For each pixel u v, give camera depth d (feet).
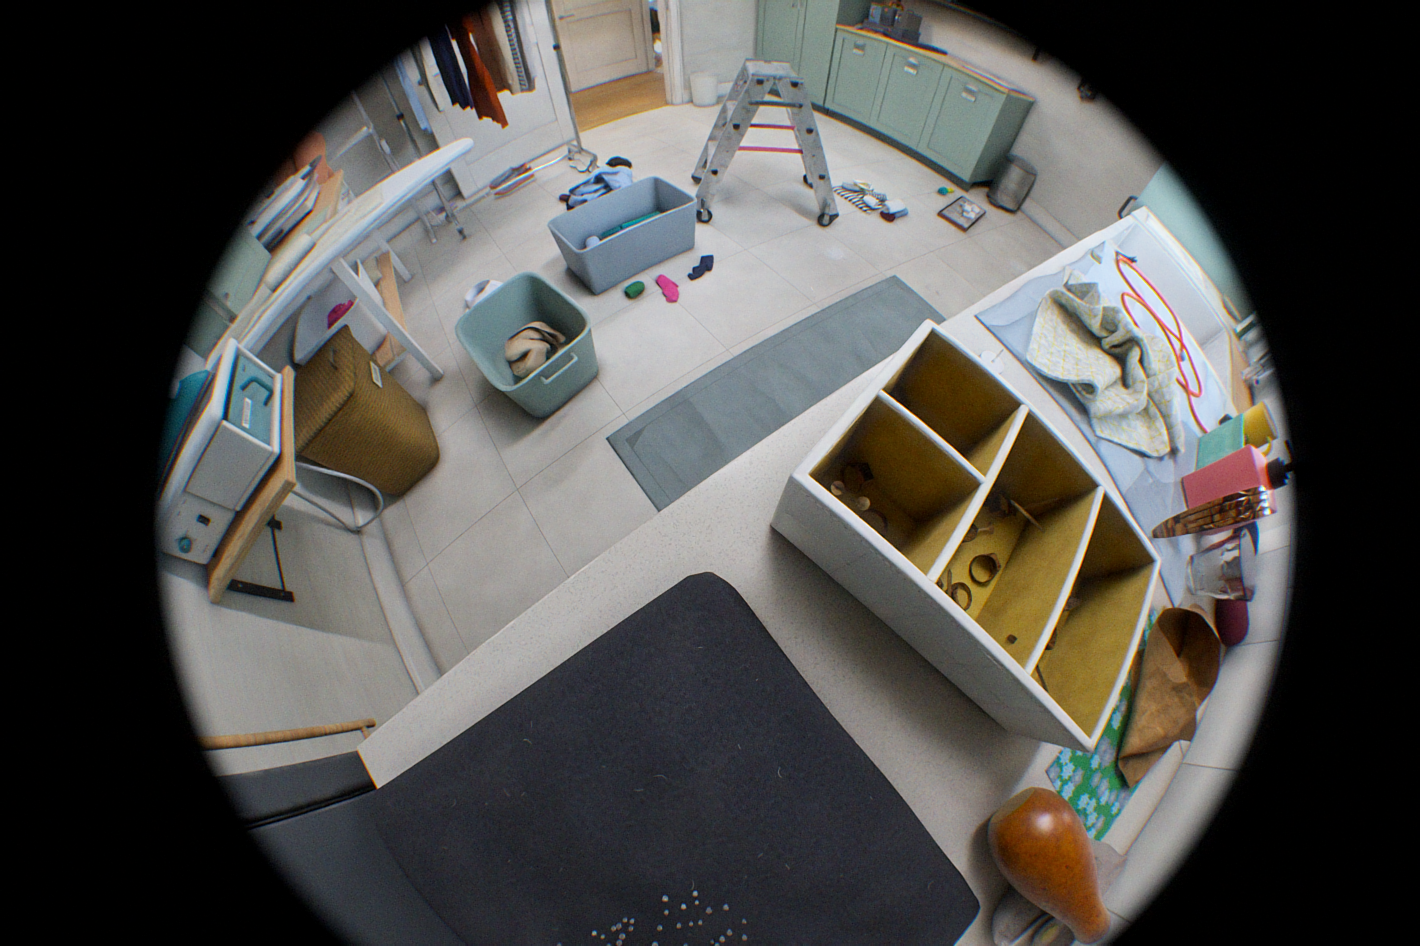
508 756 0.634
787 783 0.615
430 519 4.002
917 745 0.787
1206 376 1.196
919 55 3.802
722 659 0.706
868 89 5.427
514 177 5.612
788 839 0.566
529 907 0.523
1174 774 0.672
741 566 0.899
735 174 5.803
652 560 0.900
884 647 0.850
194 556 1.000
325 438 2.563
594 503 4.060
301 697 1.661
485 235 5.443
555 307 4.188
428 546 3.916
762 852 0.553
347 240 1.500
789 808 0.594
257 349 2.038
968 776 0.758
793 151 4.158
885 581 0.661
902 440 0.723
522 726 0.653
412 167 1.718
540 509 4.040
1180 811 0.523
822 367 4.499
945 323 1.108
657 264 5.013
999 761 0.764
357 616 2.815
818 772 0.634
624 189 4.452
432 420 4.356
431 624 3.684
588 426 4.296
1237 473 0.659
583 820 0.570
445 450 4.236
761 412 4.321
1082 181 4.230
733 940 0.491
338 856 0.457
